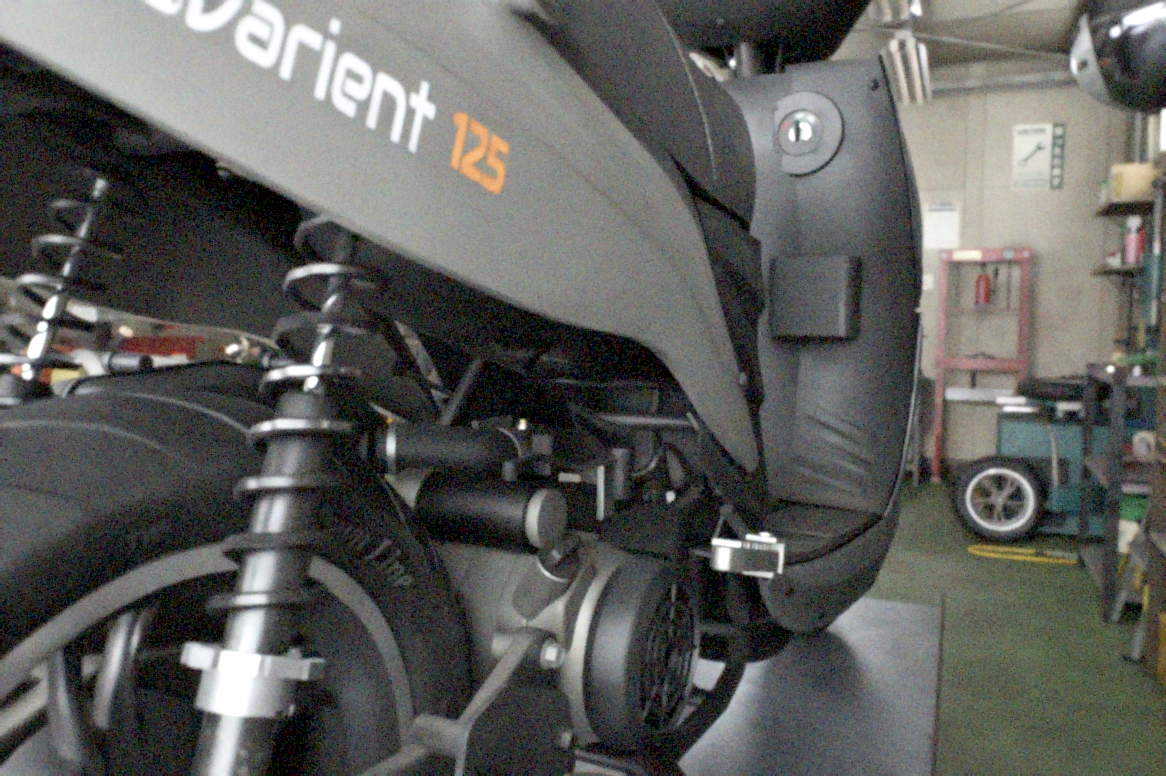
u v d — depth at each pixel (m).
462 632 0.605
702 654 1.069
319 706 0.580
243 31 0.318
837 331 1.142
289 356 0.426
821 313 1.150
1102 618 3.103
